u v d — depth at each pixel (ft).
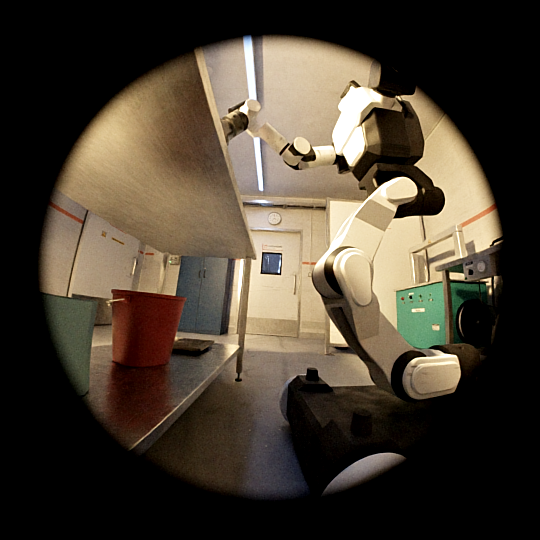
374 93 2.020
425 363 1.621
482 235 5.742
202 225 3.037
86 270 8.843
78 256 8.370
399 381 1.632
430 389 1.548
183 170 1.804
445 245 7.581
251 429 2.314
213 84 7.044
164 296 2.283
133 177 1.903
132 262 12.367
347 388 2.424
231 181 1.949
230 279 13.327
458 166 6.663
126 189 2.117
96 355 2.232
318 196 14.511
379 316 1.805
